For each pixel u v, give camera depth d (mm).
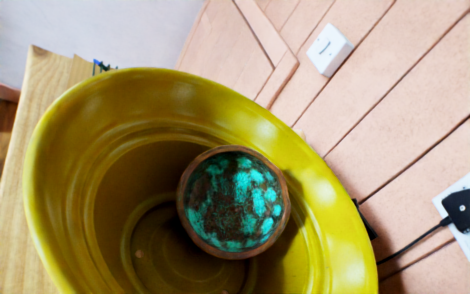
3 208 248
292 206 369
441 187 373
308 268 320
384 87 449
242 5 806
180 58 1199
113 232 272
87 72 387
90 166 233
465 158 348
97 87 227
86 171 228
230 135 365
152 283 287
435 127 381
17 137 294
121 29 1080
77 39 1056
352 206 340
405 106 418
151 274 292
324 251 334
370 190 459
